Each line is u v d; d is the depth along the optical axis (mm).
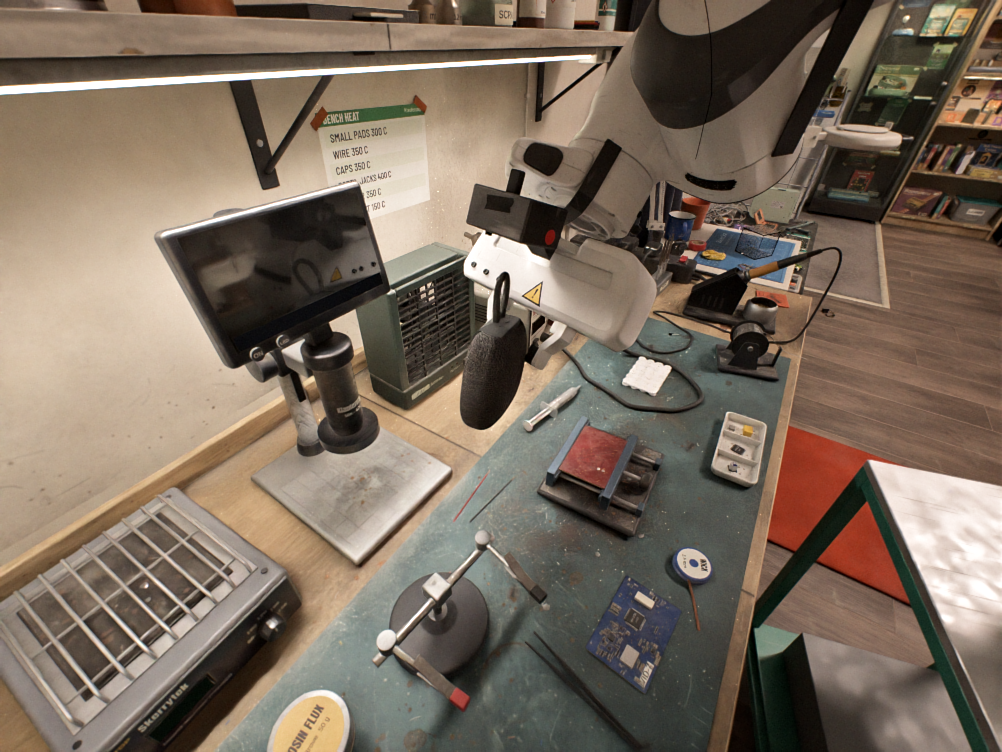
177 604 373
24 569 441
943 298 2698
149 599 375
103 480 502
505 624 428
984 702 453
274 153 504
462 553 486
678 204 1973
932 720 810
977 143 3455
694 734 363
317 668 397
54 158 382
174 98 437
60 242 404
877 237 3515
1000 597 539
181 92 440
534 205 319
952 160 3405
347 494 533
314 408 672
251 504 535
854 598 1238
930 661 1115
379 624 427
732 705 380
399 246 769
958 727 803
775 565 1312
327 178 607
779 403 695
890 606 1222
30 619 362
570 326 381
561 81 1027
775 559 1328
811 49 3707
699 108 275
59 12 208
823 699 834
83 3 278
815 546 826
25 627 359
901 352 2222
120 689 326
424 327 624
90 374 457
